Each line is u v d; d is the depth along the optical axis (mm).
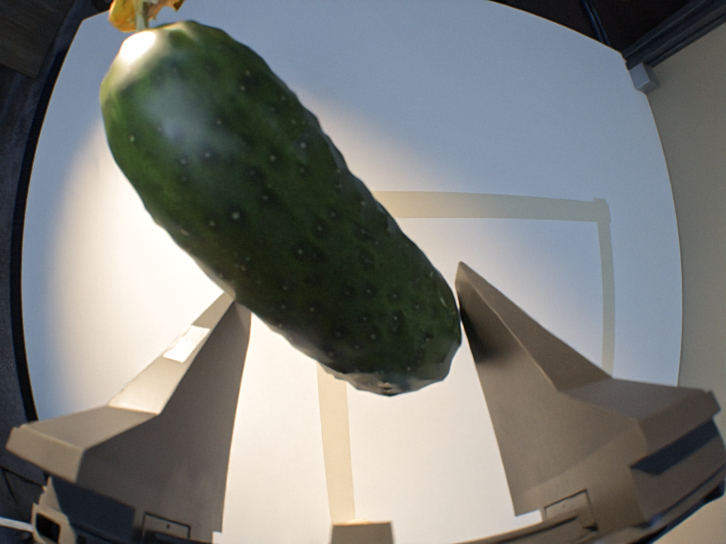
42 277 226
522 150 309
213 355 78
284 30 278
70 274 233
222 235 61
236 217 60
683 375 333
